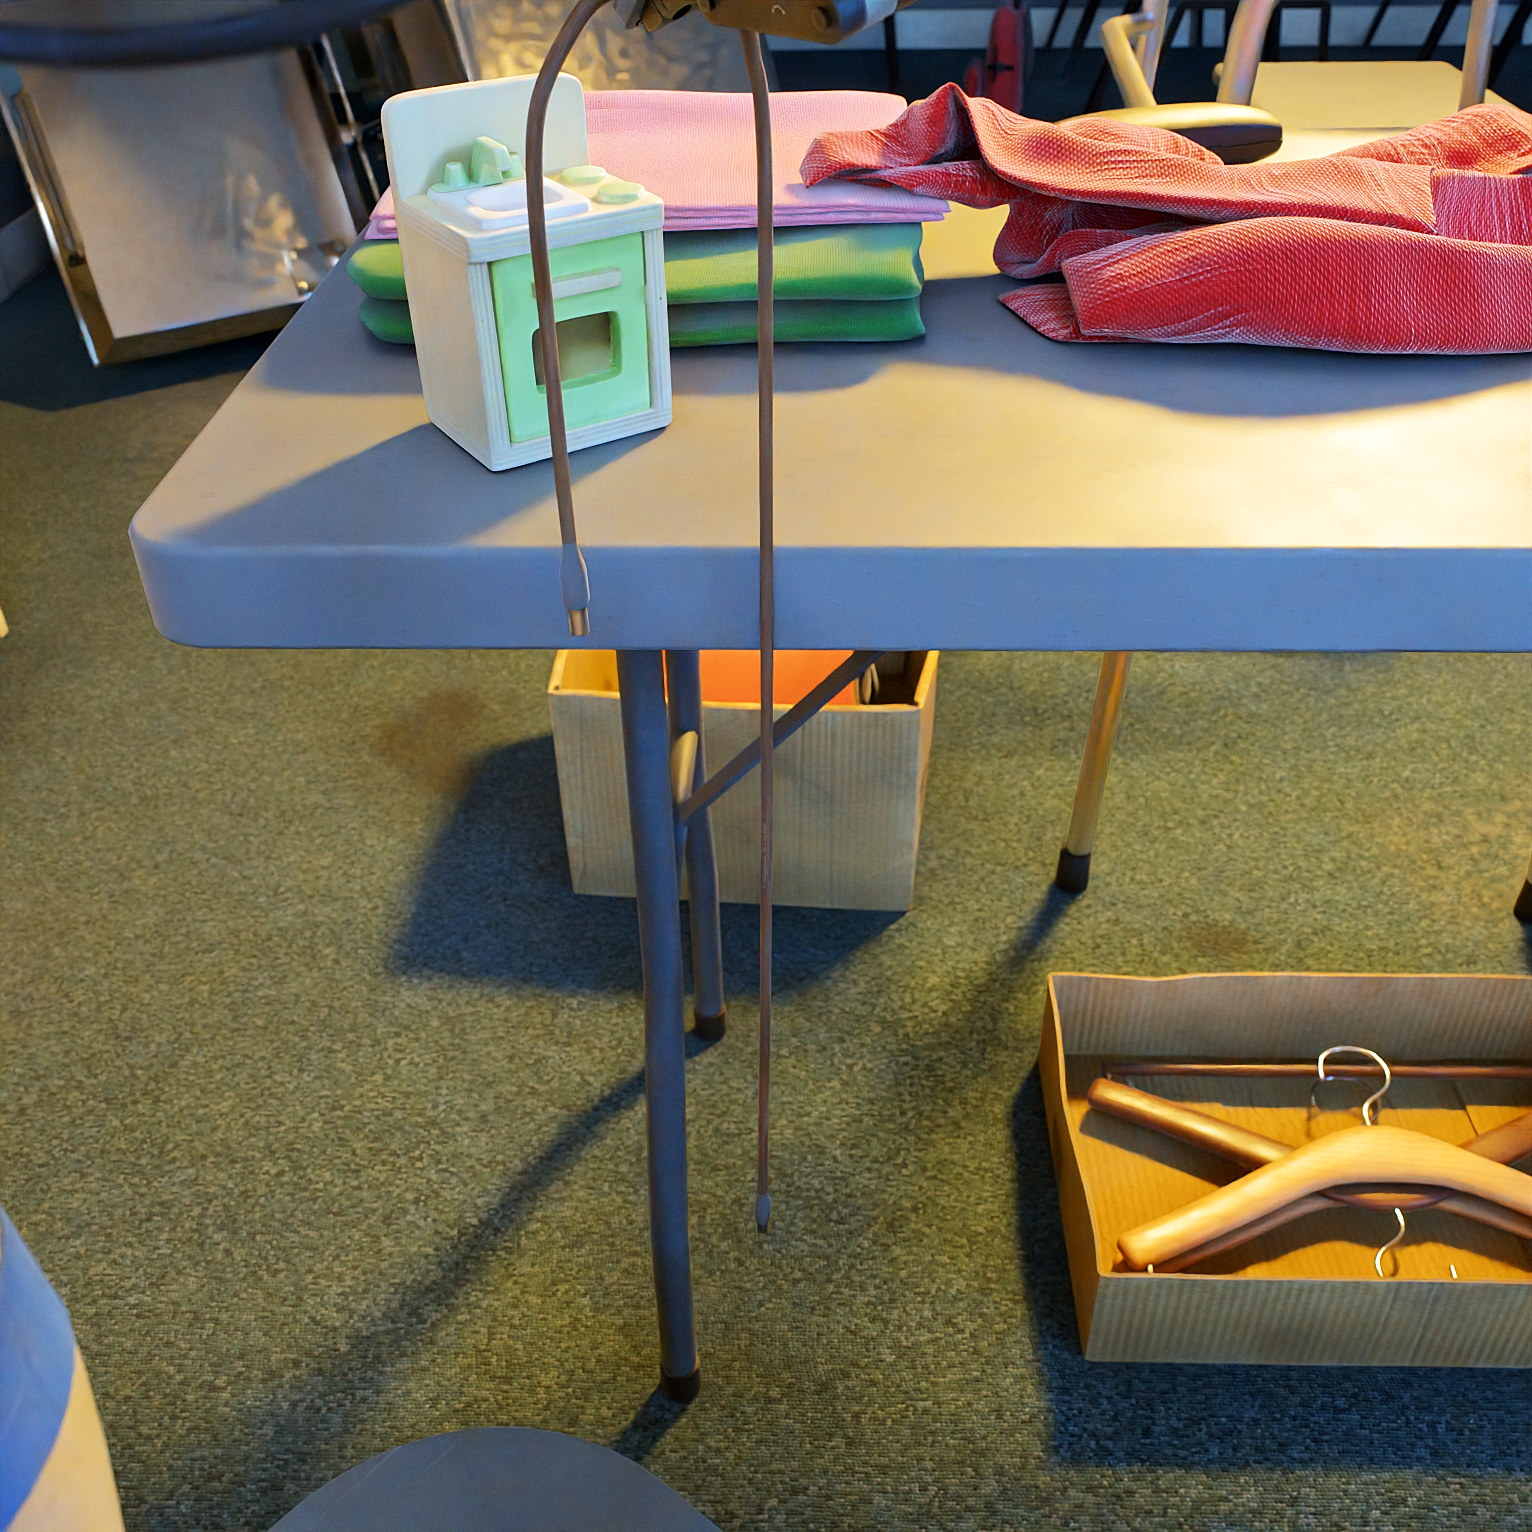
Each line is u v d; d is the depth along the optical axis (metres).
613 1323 1.140
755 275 0.695
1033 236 0.775
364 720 1.796
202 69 2.530
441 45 2.311
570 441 0.622
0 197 3.030
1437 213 0.726
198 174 2.524
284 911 1.522
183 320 2.508
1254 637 0.572
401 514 0.584
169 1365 1.116
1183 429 0.637
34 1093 1.332
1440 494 0.585
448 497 0.595
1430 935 1.469
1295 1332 1.080
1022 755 1.719
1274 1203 1.166
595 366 0.622
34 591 2.060
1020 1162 1.256
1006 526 0.568
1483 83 1.545
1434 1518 1.010
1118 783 1.674
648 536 0.566
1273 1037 1.328
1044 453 0.620
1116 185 0.713
